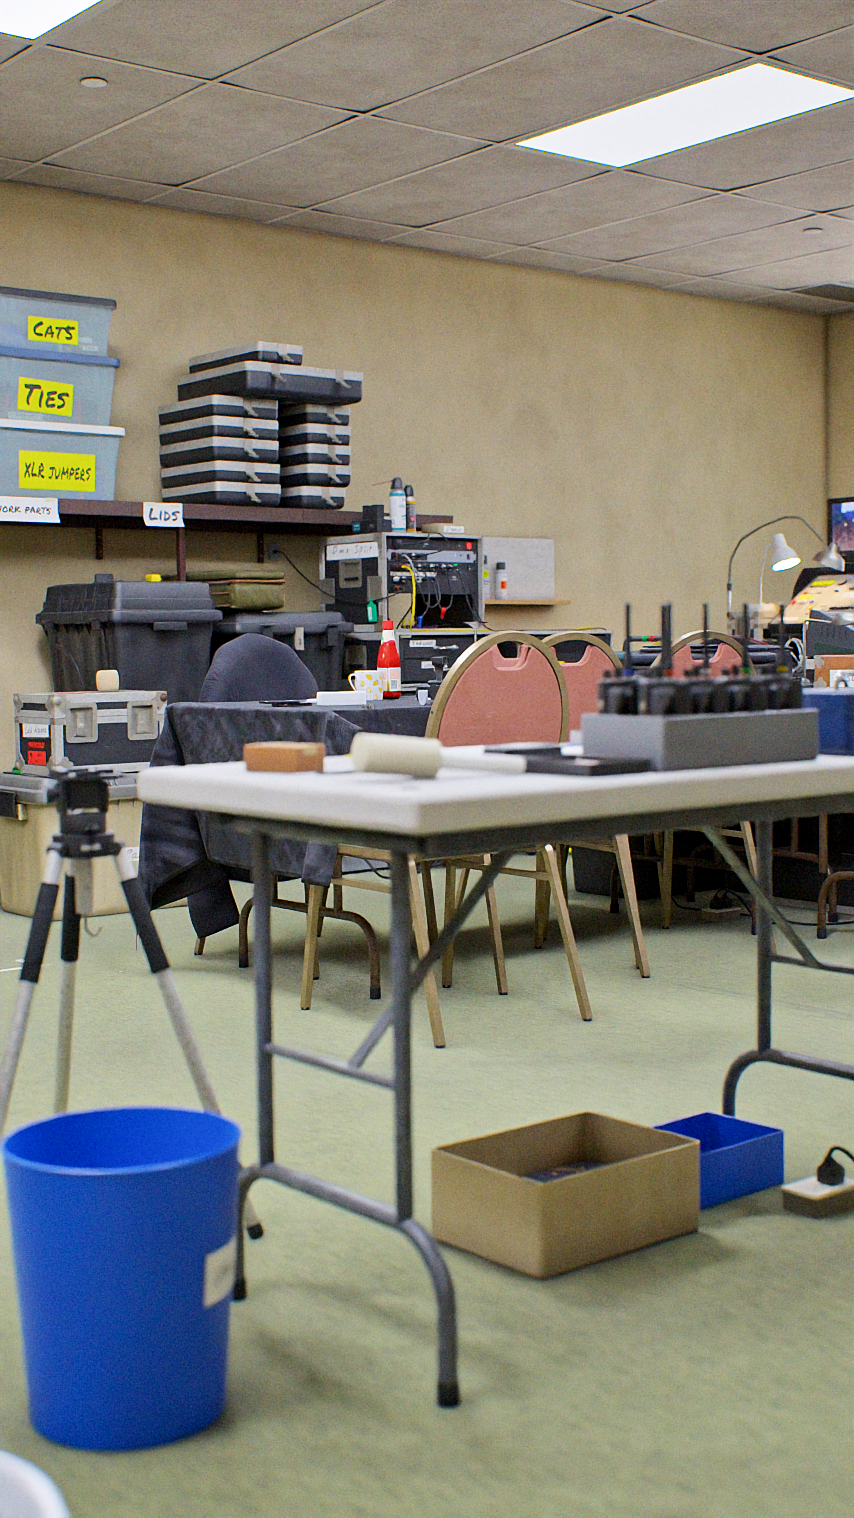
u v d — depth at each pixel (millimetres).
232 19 5189
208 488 7129
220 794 2299
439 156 6688
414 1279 2578
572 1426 2090
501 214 7601
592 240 8113
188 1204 2033
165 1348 2038
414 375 8262
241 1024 4319
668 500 9342
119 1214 2000
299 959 5196
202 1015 4429
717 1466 1984
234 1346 2340
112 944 5497
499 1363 2275
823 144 6570
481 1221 2655
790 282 9135
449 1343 2140
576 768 2206
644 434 9213
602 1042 4078
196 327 7527
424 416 8308
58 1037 2917
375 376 8122
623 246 8242
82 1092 3681
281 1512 1892
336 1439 2063
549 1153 2903
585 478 8965
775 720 2397
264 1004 2413
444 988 4735
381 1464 1999
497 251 8332
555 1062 3890
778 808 2467
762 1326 2386
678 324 9337
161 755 4971
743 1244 2709
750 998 4553
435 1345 2335
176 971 5030
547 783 2132
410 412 8256
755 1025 4236
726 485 9616
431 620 7874
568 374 8864
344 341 8007
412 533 7355
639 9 5147
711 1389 2188
